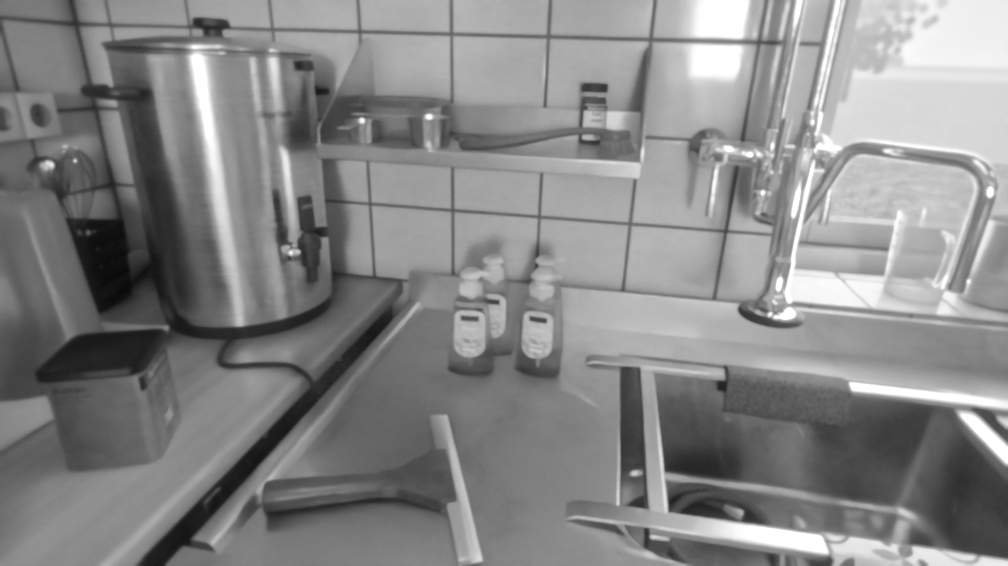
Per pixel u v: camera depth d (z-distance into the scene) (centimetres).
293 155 83.5
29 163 97.3
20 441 62.8
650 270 102.8
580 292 104.9
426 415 78.5
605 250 103.0
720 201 96.3
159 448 60.2
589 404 82.4
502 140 80.3
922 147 68.2
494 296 91.9
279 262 85.9
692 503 94.8
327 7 96.7
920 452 93.0
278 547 56.6
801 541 58.0
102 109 111.3
